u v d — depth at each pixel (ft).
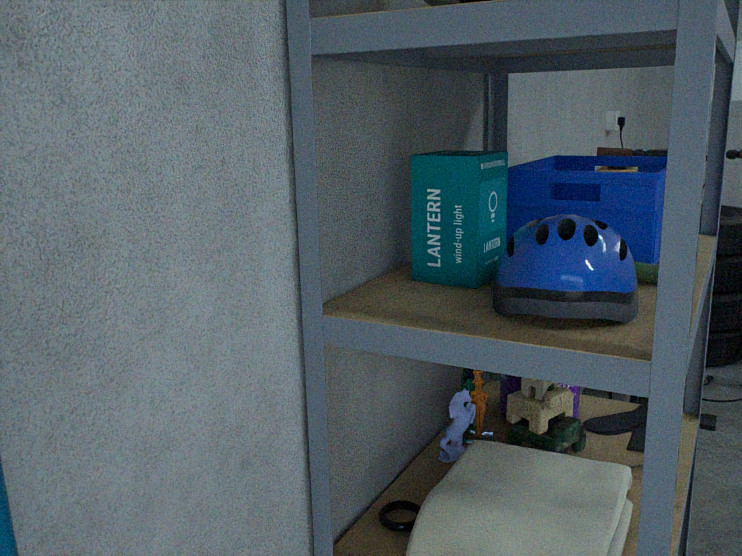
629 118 11.789
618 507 3.527
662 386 2.530
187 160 2.548
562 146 7.701
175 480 2.651
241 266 2.885
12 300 1.980
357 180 3.684
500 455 4.091
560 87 7.374
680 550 5.482
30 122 1.978
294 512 3.434
